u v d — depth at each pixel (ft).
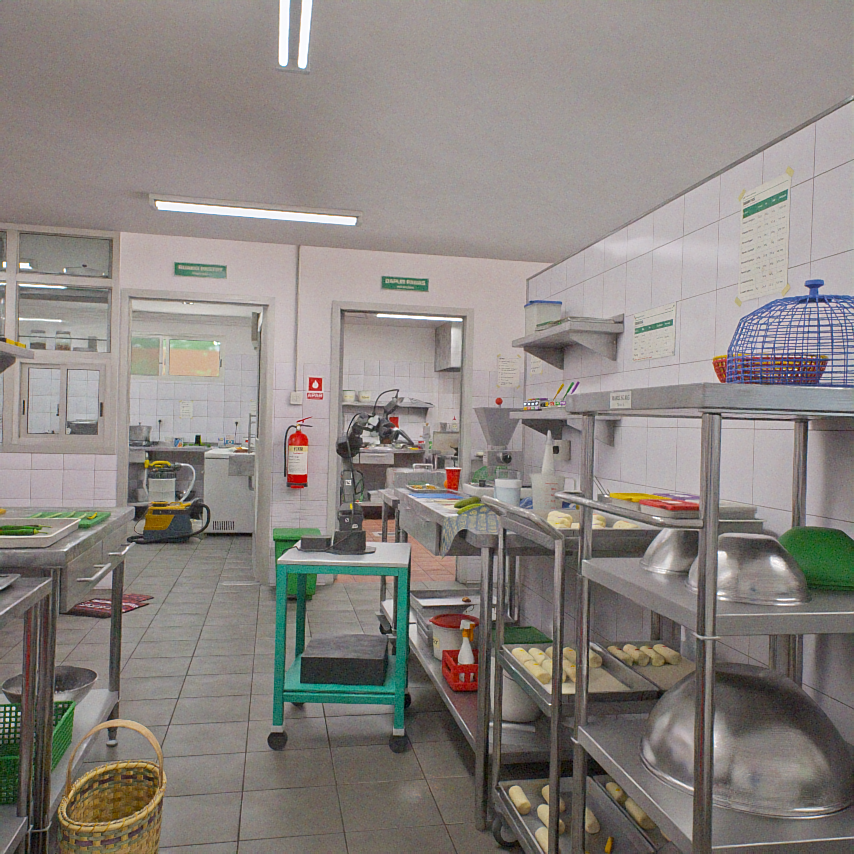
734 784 4.461
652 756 4.894
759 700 4.680
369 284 19.014
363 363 33.451
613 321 9.463
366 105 10.384
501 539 7.359
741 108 10.206
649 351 8.728
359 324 33.351
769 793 4.404
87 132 11.711
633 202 14.466
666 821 4.356
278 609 9.338
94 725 8.328
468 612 11.877
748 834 4.182
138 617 15.385
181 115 10.928
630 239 9.301
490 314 19.619
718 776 4.508
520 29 8.317
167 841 7.327
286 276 18.623
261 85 9.871
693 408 4.005
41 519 7.540
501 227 16.498
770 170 6.708
